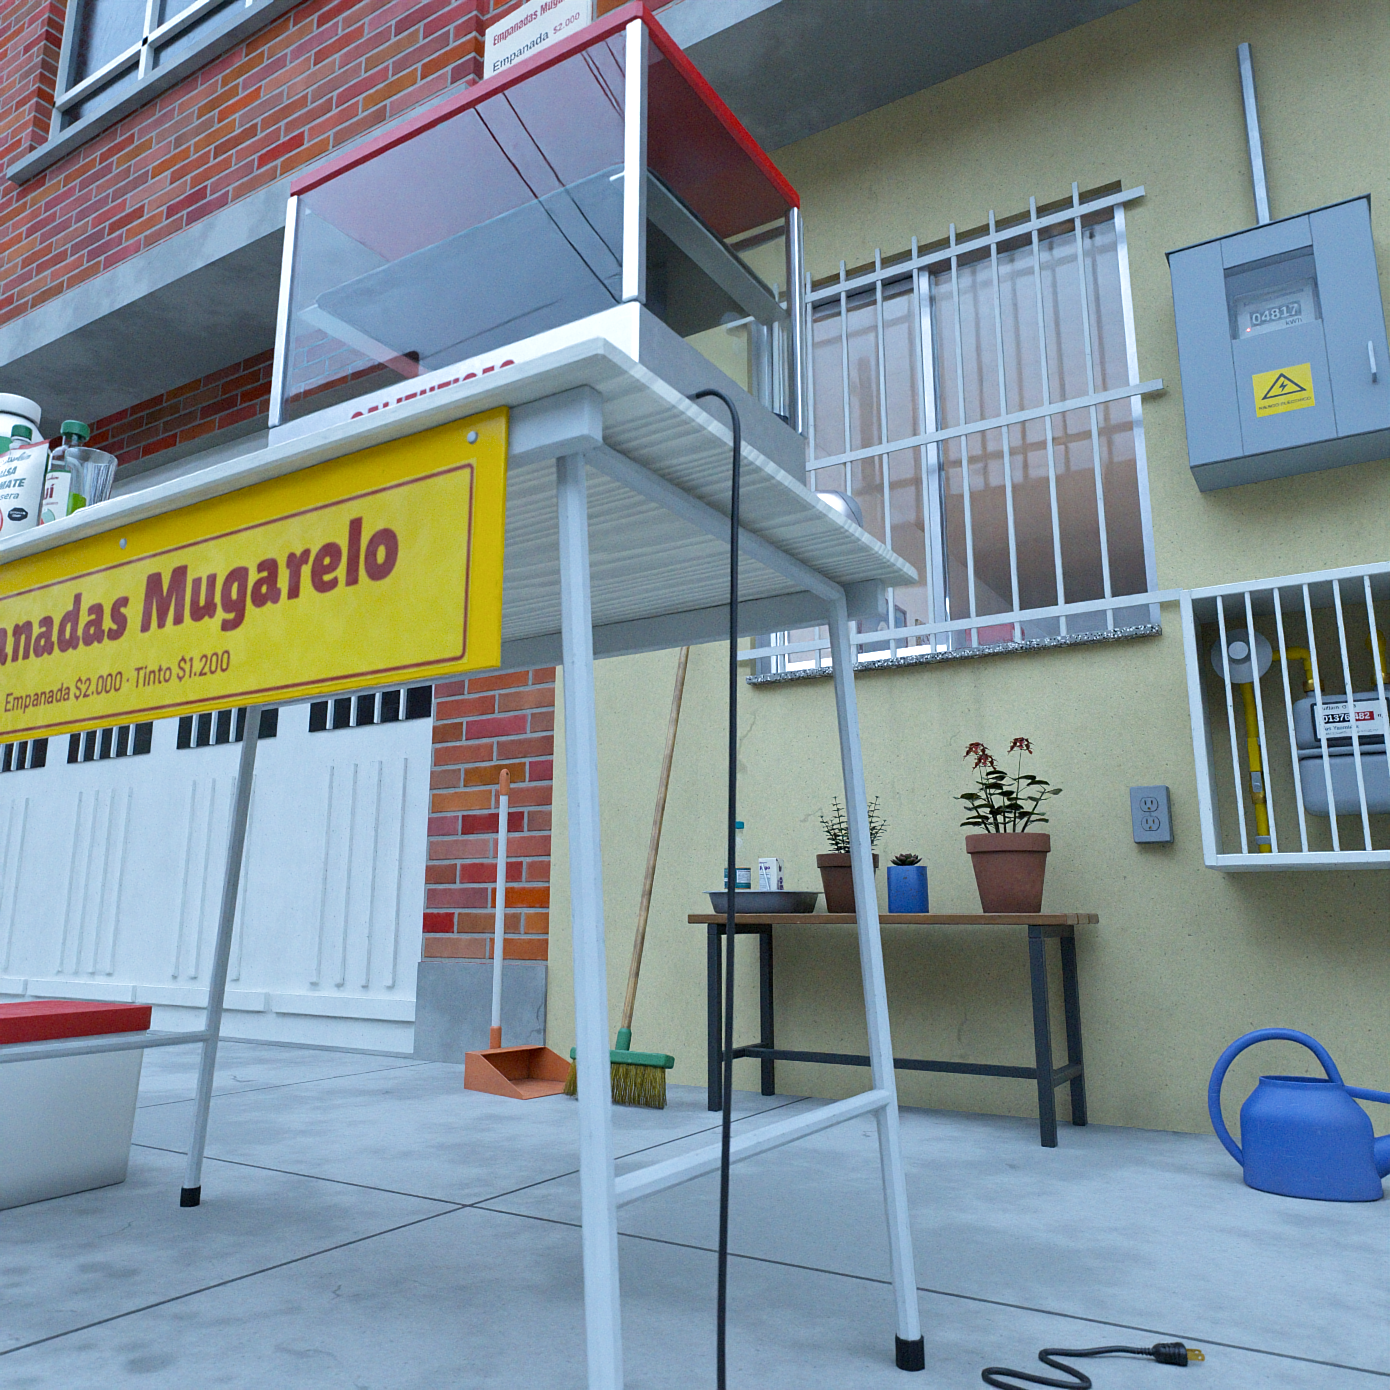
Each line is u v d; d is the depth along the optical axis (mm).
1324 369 2095
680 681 2850
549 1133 2122
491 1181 1739
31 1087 1613
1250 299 2283
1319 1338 1092
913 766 2560
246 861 3890
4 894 4724
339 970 3540
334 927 3608
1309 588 2036
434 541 807
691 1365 1027
